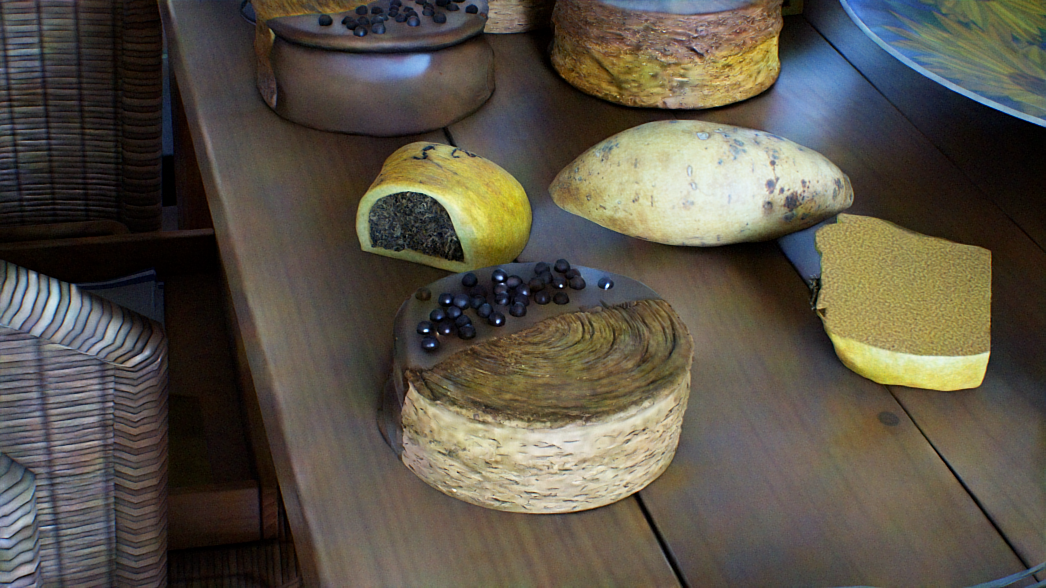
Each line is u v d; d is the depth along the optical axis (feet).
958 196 2.546
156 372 2.898
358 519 1.861
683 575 1.809
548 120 2.704
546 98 2.771
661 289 2.289
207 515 3.492
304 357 2.119
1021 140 2.713
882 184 2.568
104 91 4.391
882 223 2.172
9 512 2.526
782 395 2.092
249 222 2.395
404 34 2.577
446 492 1.901
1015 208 2.521
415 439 1.896
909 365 2.026
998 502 1.932
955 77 2.559
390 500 1.891
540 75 2.845
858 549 1.853
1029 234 2.459
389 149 2.598
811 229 2.443
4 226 4.485
